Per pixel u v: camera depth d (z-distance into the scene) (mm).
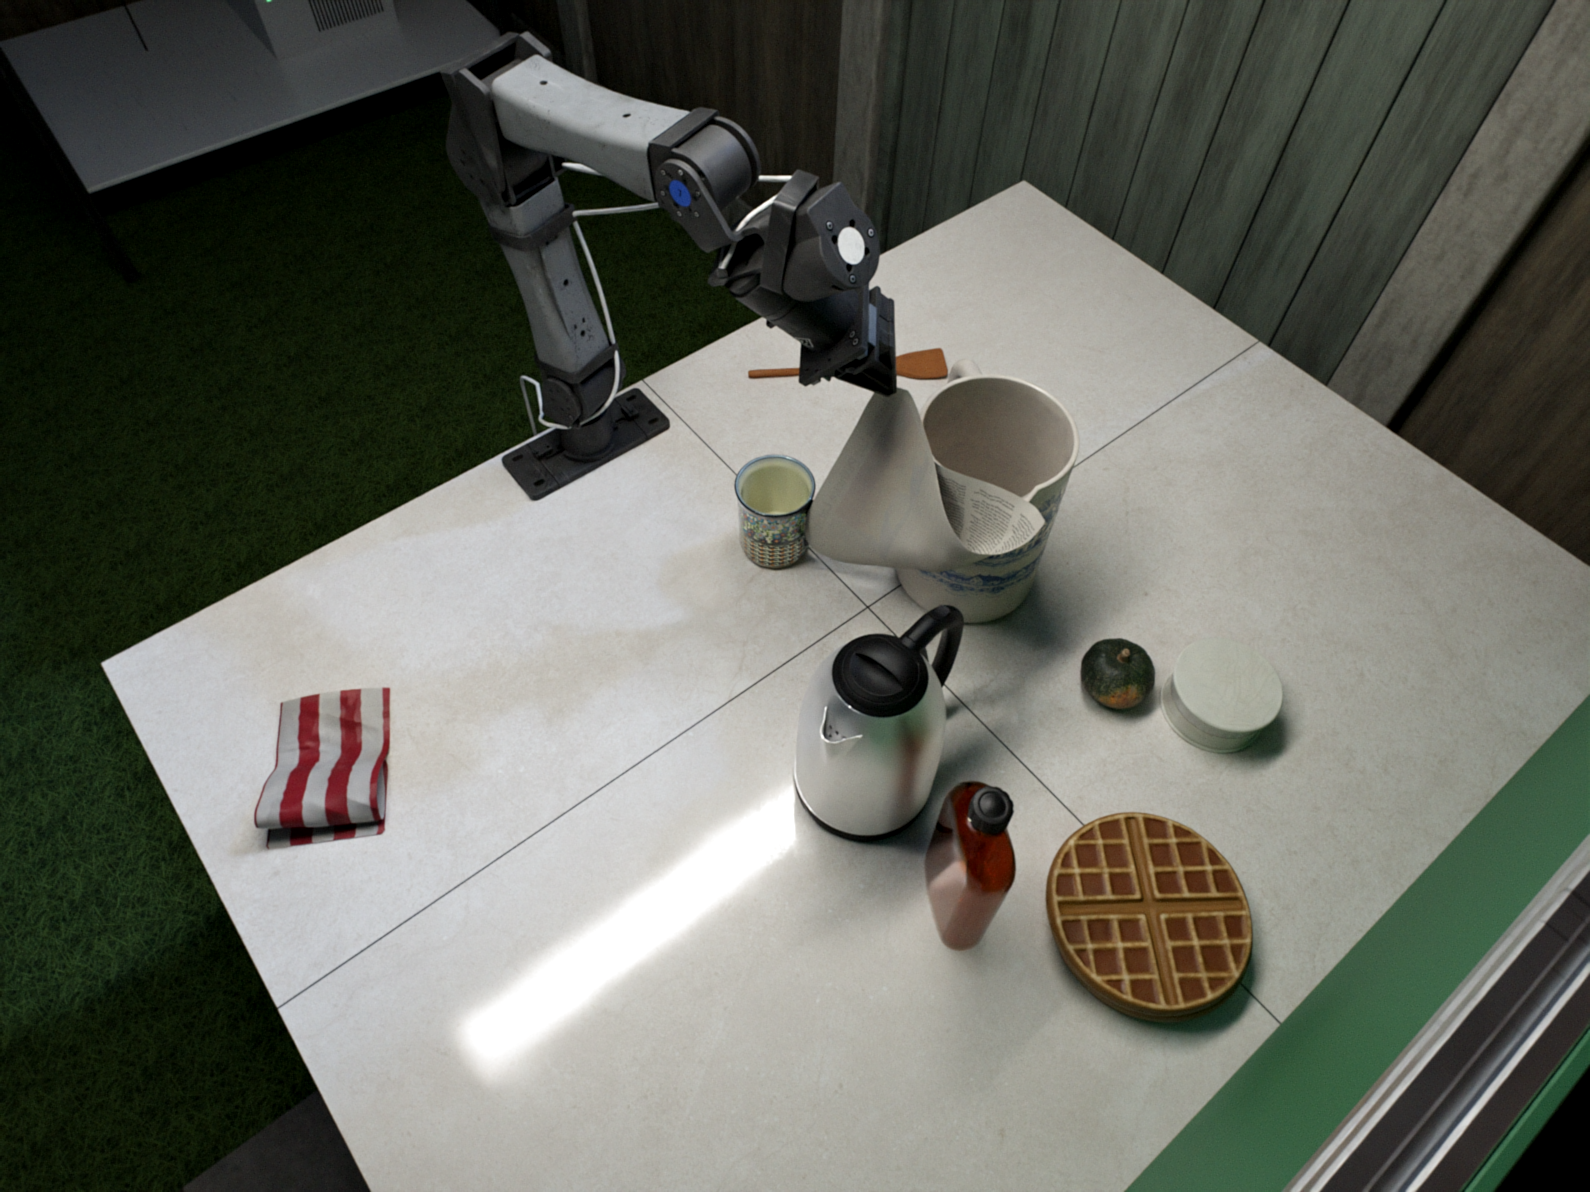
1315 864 992
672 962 929
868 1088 876
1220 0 1386
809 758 921
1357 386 1466
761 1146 851
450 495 1214
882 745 860
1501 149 1173
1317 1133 521
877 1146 852
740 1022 903
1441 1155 333
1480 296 1290
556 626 1119
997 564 1035
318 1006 902
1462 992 380
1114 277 1451
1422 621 1147
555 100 855
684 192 801
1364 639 1133
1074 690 1090
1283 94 1385
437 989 912
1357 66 1294
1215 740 1039
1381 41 1258
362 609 1125
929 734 877
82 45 2716
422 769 1025
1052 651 1115
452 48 2747
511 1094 868
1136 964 901
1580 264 1203
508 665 1091
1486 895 672
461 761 1031
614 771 1028
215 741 1037
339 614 1121
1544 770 912
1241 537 1206
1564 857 589
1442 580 1178
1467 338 1345
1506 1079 345
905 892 968
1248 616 1146
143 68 2664
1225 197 1531
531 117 859
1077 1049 897
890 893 968
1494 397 1357
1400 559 1193
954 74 1820
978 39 1738
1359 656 1121
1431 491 1250
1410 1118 338
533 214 979
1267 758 1052
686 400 1305
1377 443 1291
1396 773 1046
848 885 971
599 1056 885
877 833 978
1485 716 1084
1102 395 1326
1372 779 1042
